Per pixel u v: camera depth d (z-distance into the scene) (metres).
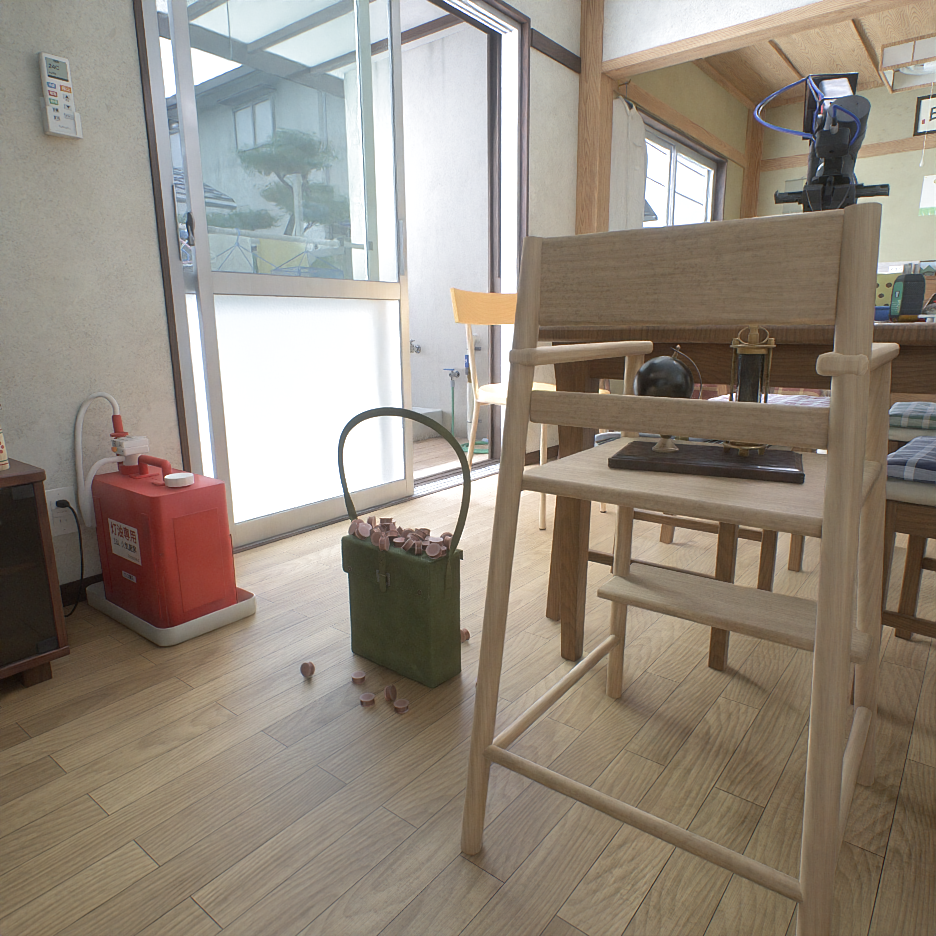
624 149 3.554
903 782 1.019
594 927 0.779
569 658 1.396
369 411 1.325
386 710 1.222
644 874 0.854
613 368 1.222
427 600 1.247
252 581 1.846
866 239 0.560
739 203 5.367
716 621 0.997
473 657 1.414
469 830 0.881
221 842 0.913
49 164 1.541
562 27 3.094
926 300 4.503
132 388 1.757
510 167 3.028
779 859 0.875
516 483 0.800
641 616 1.604
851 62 4.422
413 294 4.200
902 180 4.790
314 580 1.850
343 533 2.266
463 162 3.784
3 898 0.826
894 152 4.778
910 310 0.949
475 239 3.827
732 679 1.318
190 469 1.908
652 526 2.313
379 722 1.185
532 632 1.526
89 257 1.634
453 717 1.198
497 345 3.342
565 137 3.235
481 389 2.426
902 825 0.932
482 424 4.039
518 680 1.321
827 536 0.599
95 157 1.615
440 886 0.838
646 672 1.347
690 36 2.917
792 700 1.243
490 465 3.314
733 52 4.241
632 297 0.699
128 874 0.861
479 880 0.847
